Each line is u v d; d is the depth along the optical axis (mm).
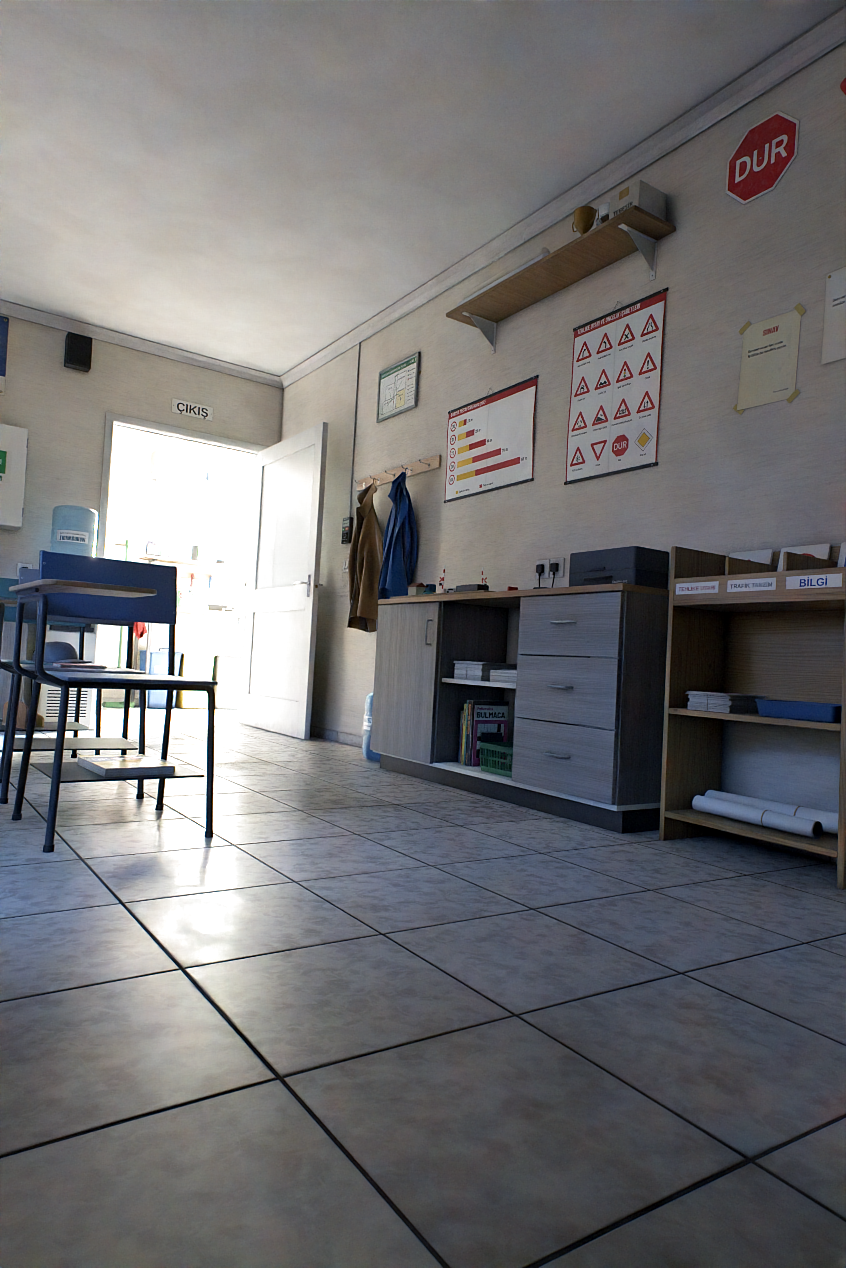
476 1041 1167
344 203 3805
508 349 3979
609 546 3335
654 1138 957
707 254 3038
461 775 3478
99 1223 772
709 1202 851
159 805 2689
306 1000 1271
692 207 3112
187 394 5834
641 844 2577
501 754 3464
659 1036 1221
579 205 3615
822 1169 923
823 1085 1111
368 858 2189
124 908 1672
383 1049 1132
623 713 2718
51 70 3079
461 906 1803
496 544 3952
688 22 2687
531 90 3016
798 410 2689
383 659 3966
